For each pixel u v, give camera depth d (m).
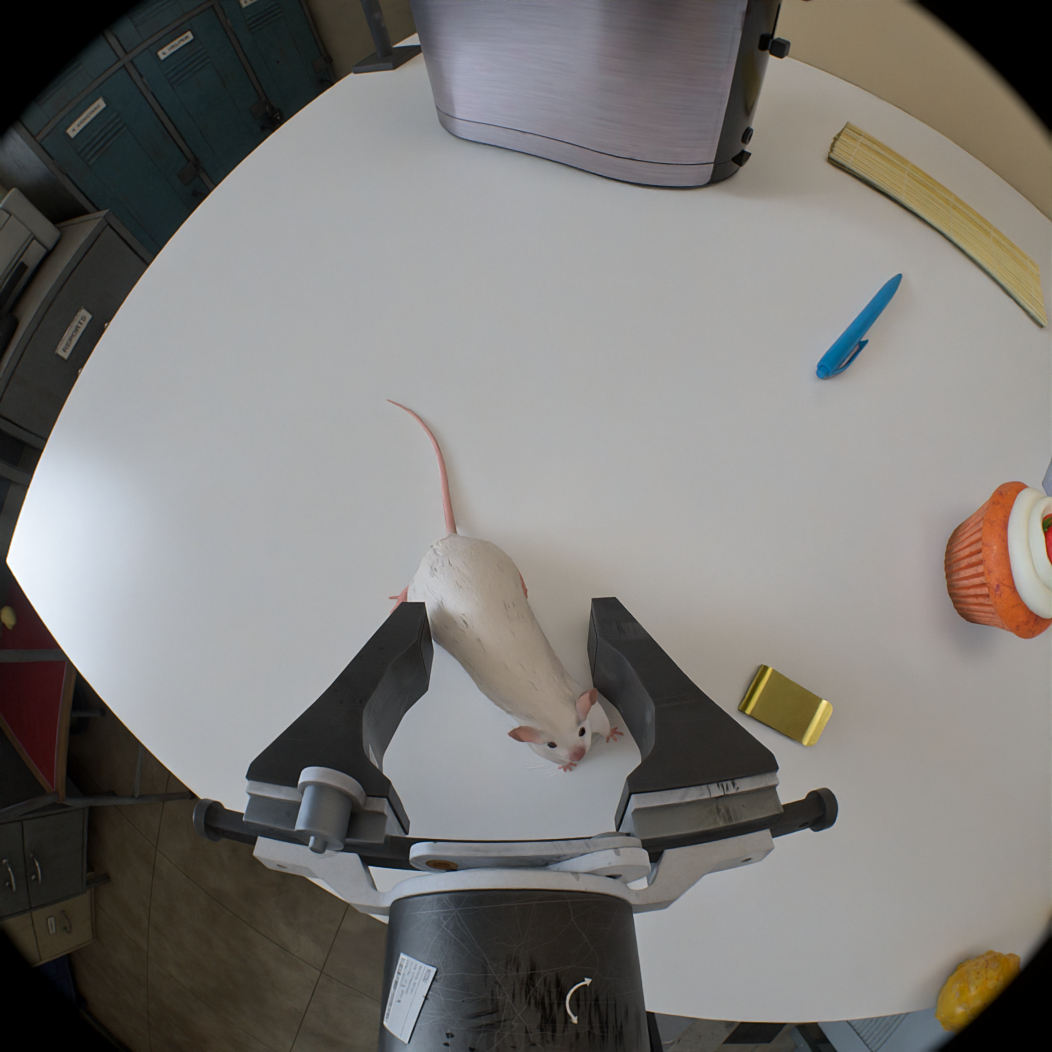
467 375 0.222
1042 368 0.201
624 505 0.202
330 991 0.777
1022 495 0.132
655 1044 0.297
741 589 0.190
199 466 0.225
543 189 0.251
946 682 0.169
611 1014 0.053
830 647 0.181
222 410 0.232
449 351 0.226
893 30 0.187
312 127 0.306
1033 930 0.103
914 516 0.190
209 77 0.605
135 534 0.220
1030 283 0.208
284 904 0.849
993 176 0.262
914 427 0.200
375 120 0.295
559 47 0.162
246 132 0.843
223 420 0.230
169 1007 0.718
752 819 0.097
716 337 0.218
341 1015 0.753
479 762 0.183
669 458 0.205
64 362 0.586
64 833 0.683
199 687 0.198
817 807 0.101
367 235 0.253
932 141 0.272
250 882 0.864
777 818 0.099
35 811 0.592
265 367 0.235
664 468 0.205
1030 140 0.176
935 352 0.209
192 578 0.211
